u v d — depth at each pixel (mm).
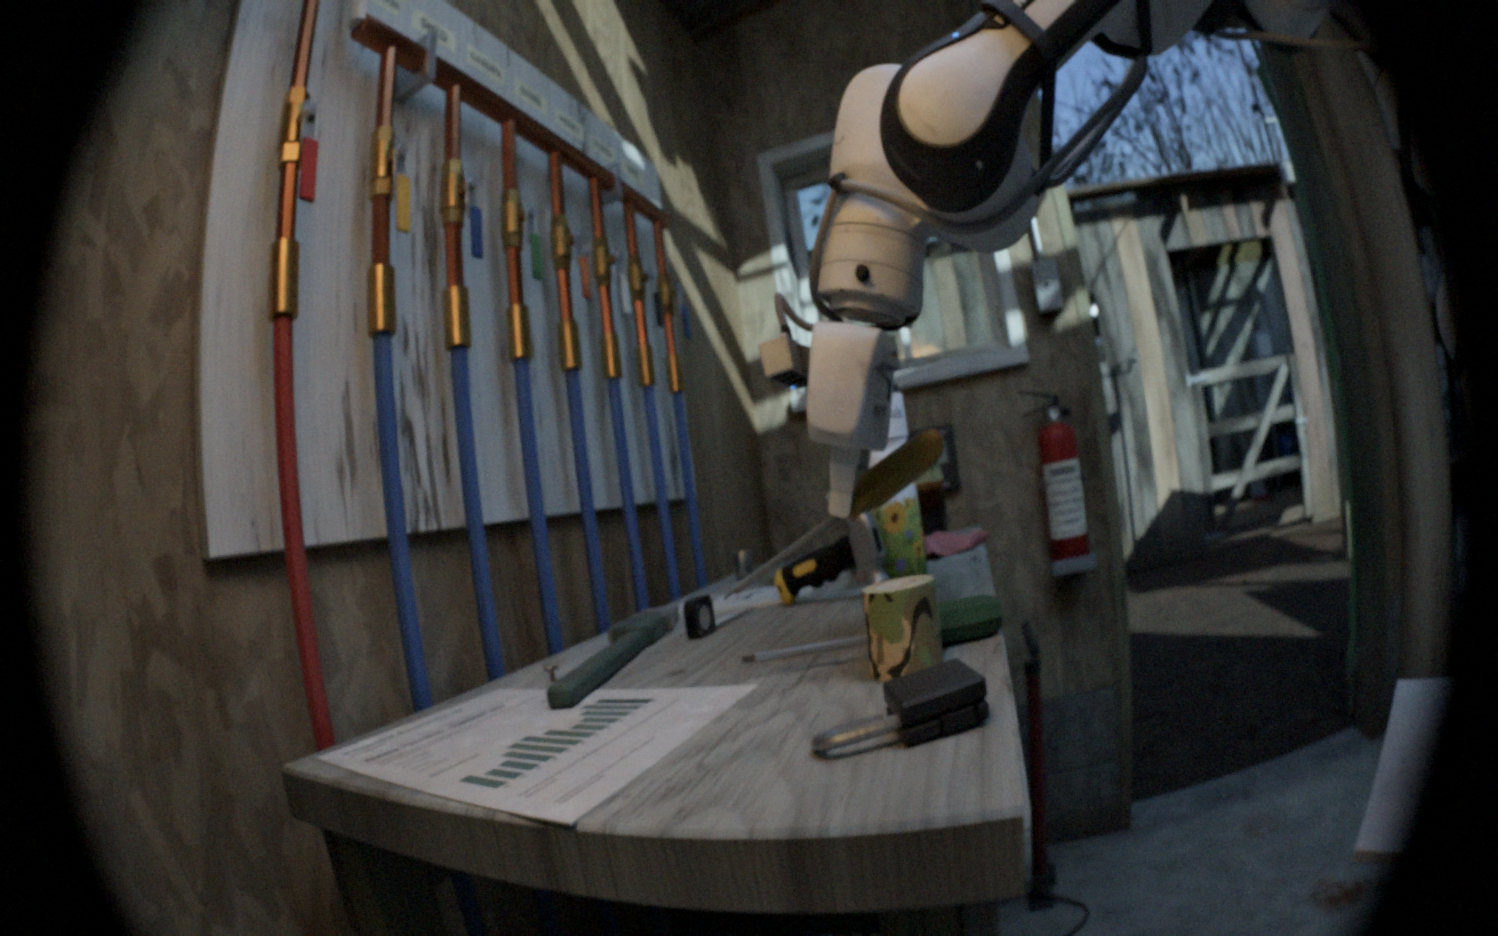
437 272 740
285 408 464
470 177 704
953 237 509
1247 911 999
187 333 415
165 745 346
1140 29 366
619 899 275
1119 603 1596
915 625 412
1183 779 1699
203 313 419
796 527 1907
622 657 616
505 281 875
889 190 496
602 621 922
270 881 414
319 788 359
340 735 538
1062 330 1642
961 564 834
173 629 377
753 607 821
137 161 345
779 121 1896
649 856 269
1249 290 6334
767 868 251
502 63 894
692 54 1852
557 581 942
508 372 863
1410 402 1121
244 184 460
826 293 532
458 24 789
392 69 600
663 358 1350
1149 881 1301
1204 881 1187
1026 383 1682
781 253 1901
